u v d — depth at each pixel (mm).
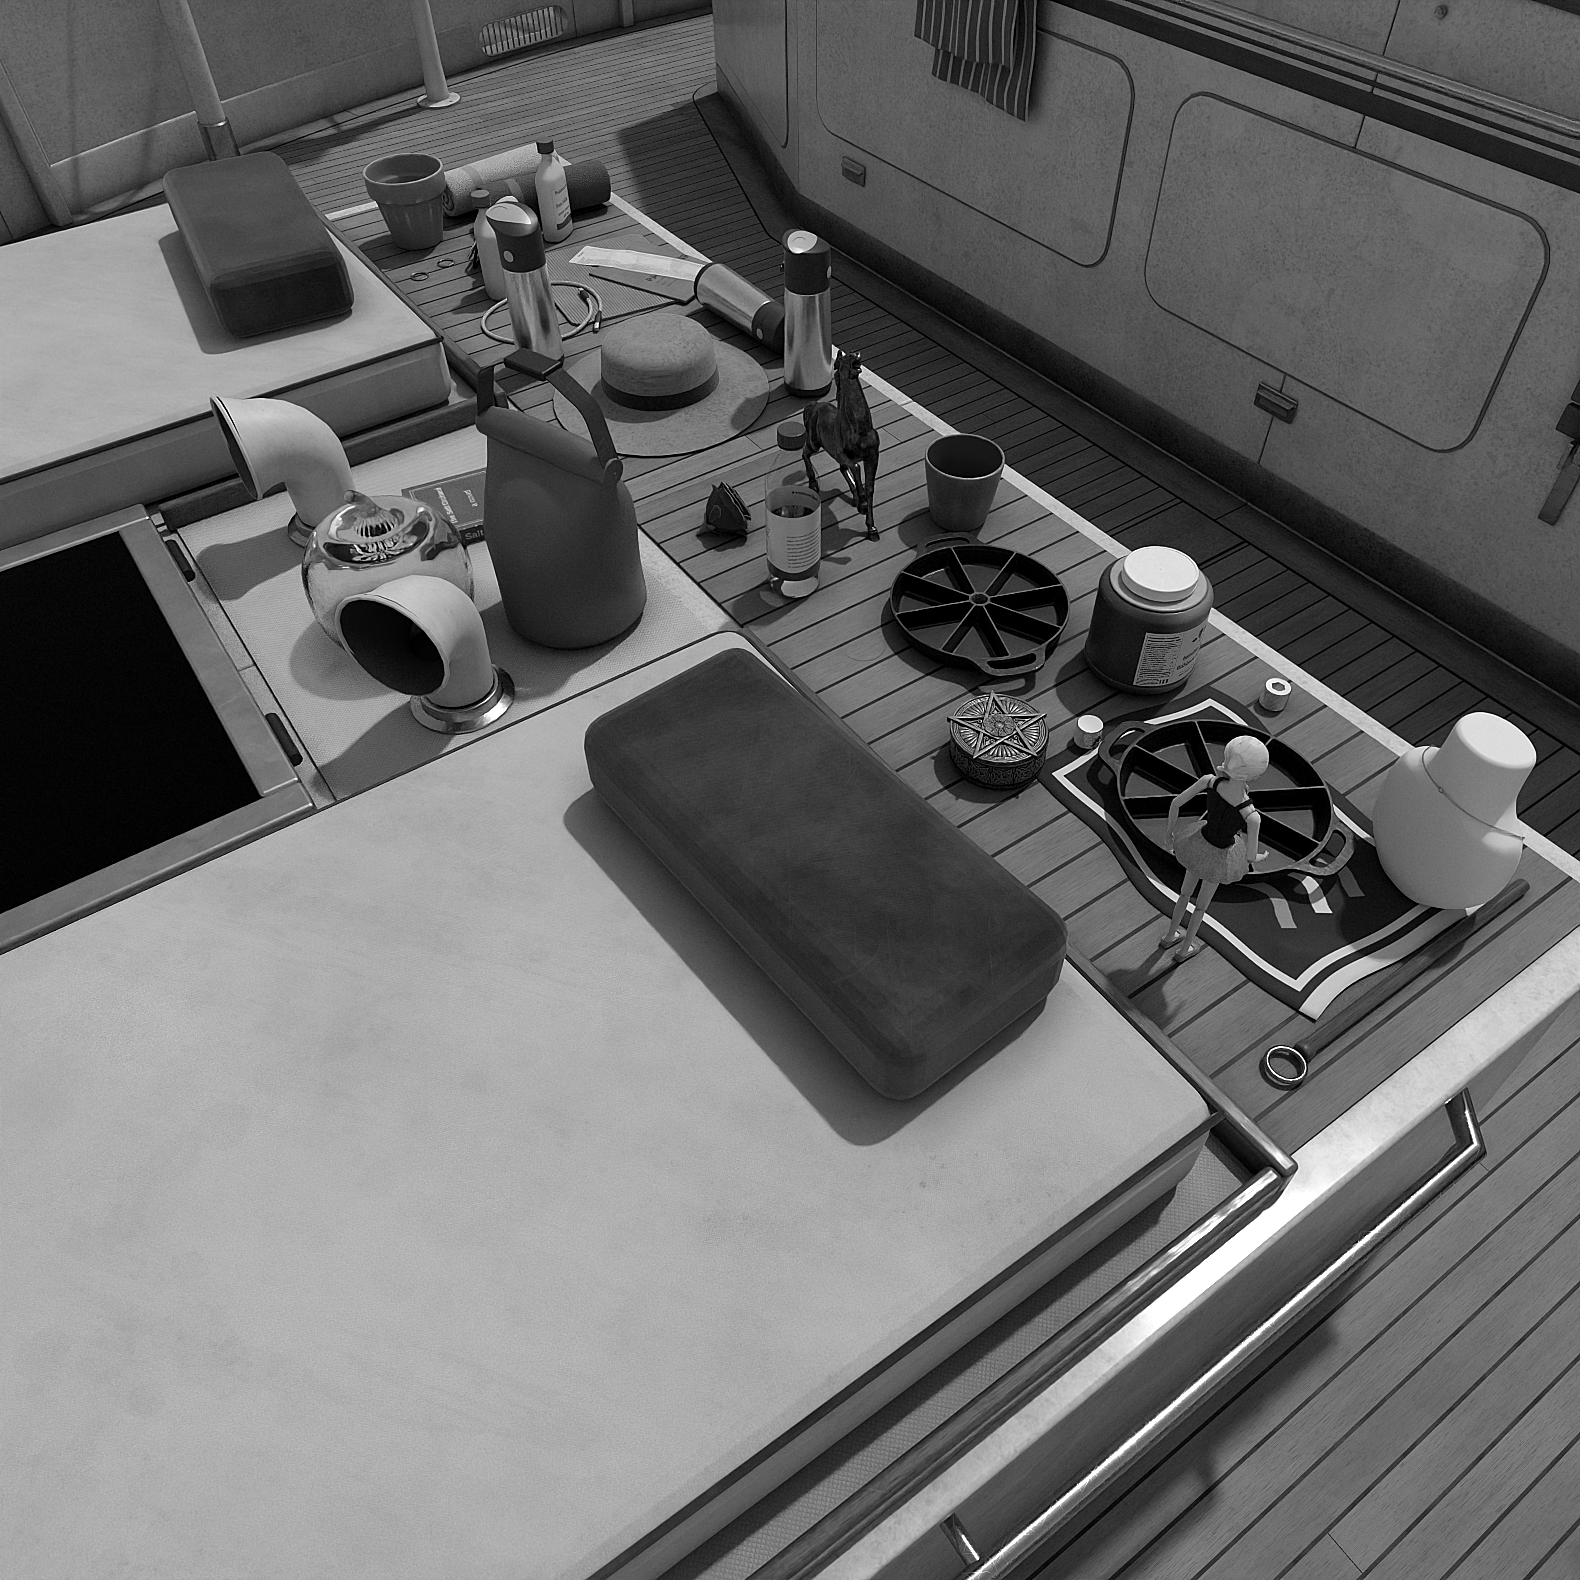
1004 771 1352
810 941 981
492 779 1237
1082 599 1593
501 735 1281
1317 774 1339
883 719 1453
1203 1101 999
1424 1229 1643
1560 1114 1749
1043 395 3043
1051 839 1327
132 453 1697
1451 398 2219
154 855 1263
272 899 1142
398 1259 915
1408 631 2437
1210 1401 1507
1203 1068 1141
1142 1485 1447
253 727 1385
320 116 4348
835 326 3295
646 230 2340
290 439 1575
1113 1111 984
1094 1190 946
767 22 3556
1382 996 1174
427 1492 812
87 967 1095
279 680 1518
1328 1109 1112
